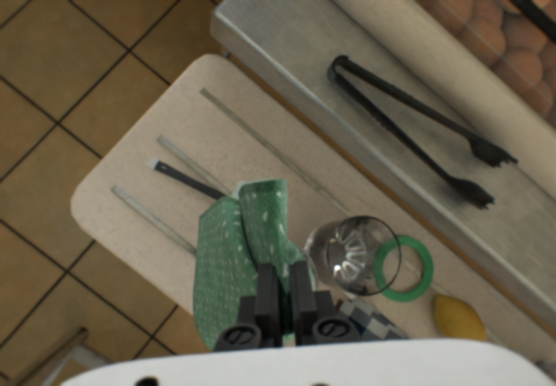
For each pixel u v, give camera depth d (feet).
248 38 1.469
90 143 4.133
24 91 4.063
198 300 1.058
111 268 4.050
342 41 1.539
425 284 1.692
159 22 4.397
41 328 3.876
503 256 1.576
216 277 0.877
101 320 3.984
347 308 1.625
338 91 1.515
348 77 1.528
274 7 1.500
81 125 4.134
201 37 4.466
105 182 1.518
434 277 1.732
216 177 1.598
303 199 1.657
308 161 1.677
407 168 1.537
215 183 1.587
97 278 4.016
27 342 3.842
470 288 1.759
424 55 1.459
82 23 4.239
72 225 4.021
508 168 1.621
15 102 4.037
